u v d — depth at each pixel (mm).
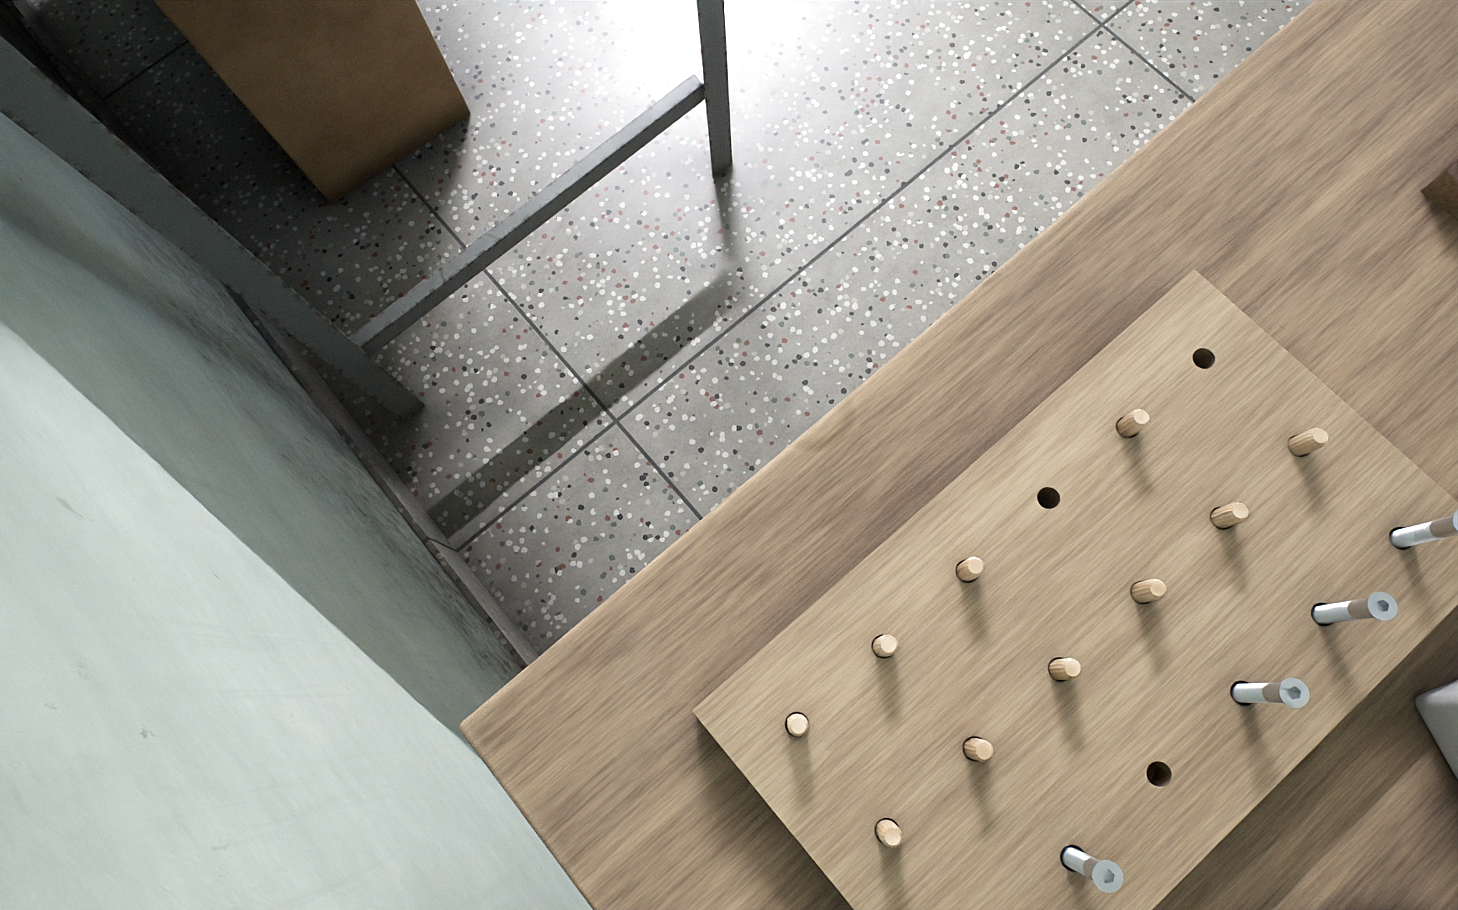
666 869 354
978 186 1239
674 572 383
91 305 644
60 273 636
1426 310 395
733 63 1308
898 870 330
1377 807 346
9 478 385
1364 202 409
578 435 1178
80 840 273
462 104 1283
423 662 711
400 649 685
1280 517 355
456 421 1192
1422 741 351
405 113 1231
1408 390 387
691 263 1232
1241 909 340
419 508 1140
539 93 1312
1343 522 353
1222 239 408
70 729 305
